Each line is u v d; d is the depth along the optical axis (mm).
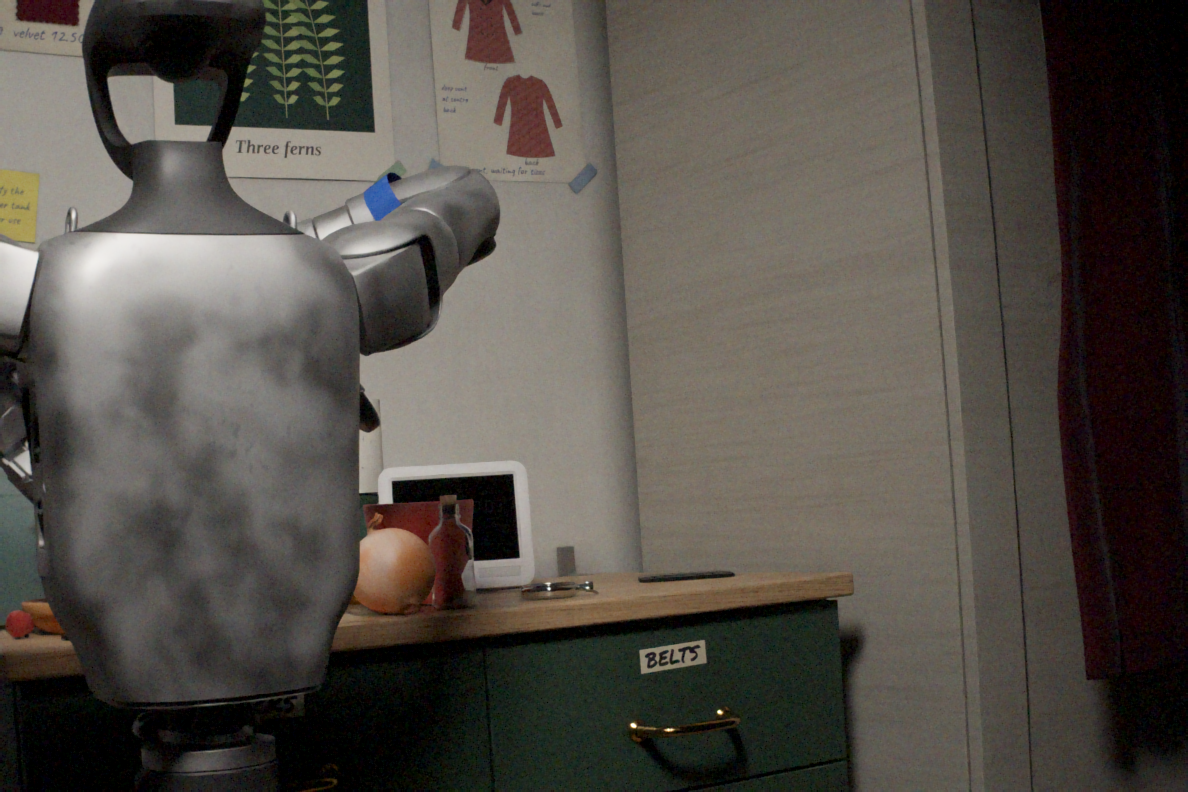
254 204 1810
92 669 953
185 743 970
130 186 1732
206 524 940
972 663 1550
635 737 1465
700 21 1902
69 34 1705
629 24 2030
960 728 1561
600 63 2083
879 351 1654
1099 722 1647
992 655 1556
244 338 955
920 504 1607
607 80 2087
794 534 1777
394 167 1908
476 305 1955
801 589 1573
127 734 1219
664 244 1976
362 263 1035
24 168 1669
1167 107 1692
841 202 1698
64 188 1692
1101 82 1621
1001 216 1627
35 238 1670
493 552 1673
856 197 1678
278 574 960
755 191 1822
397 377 1890
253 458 954
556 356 2009
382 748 1334
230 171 1796
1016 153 1649
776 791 1552
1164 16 1697
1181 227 1691
